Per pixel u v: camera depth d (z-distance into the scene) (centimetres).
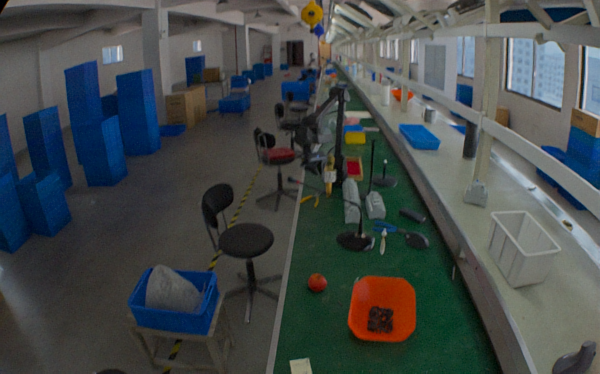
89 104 437.3
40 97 690.9
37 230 267.1
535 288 56.2
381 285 103.3
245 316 188.7
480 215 87.6
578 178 47.8
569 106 348.4
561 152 371.7
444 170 120.5
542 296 53.4
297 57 2549.5
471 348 80.4
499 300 55.1
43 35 610.2
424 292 106.6
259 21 1392.9
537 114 448.8
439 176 115.0
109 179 384.1
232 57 2570.7
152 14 600.5
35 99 676.3
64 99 826.4
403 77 211.2
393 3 131.7
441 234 139.2
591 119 251.7
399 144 157.6
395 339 81.8
